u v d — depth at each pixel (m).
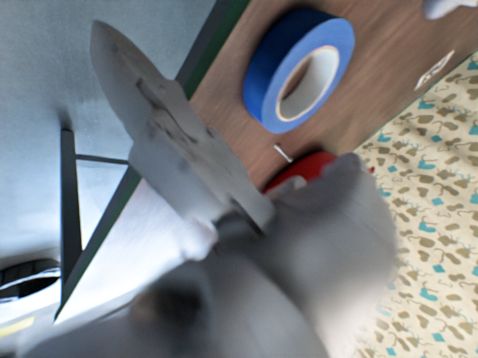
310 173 0.416
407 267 0.658
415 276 0.643
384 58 0.293
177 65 0.851
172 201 0.061
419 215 0.656
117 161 0.854
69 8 0.554
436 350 0.593
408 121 0.702
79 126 0.823
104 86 0.062
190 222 0.389
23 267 1.276
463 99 0.616
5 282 1.185
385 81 0.374
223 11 0.156
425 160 0.662
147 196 0.231
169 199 0.062
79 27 0.595
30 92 0.650
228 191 0.053
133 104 0.055
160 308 0.060
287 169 0.452
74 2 0.550
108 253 0.293
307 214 0.054
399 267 0.052
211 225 0.071
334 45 0.152
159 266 0.530
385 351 0.668
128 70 0.052
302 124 0.317
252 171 0.358
